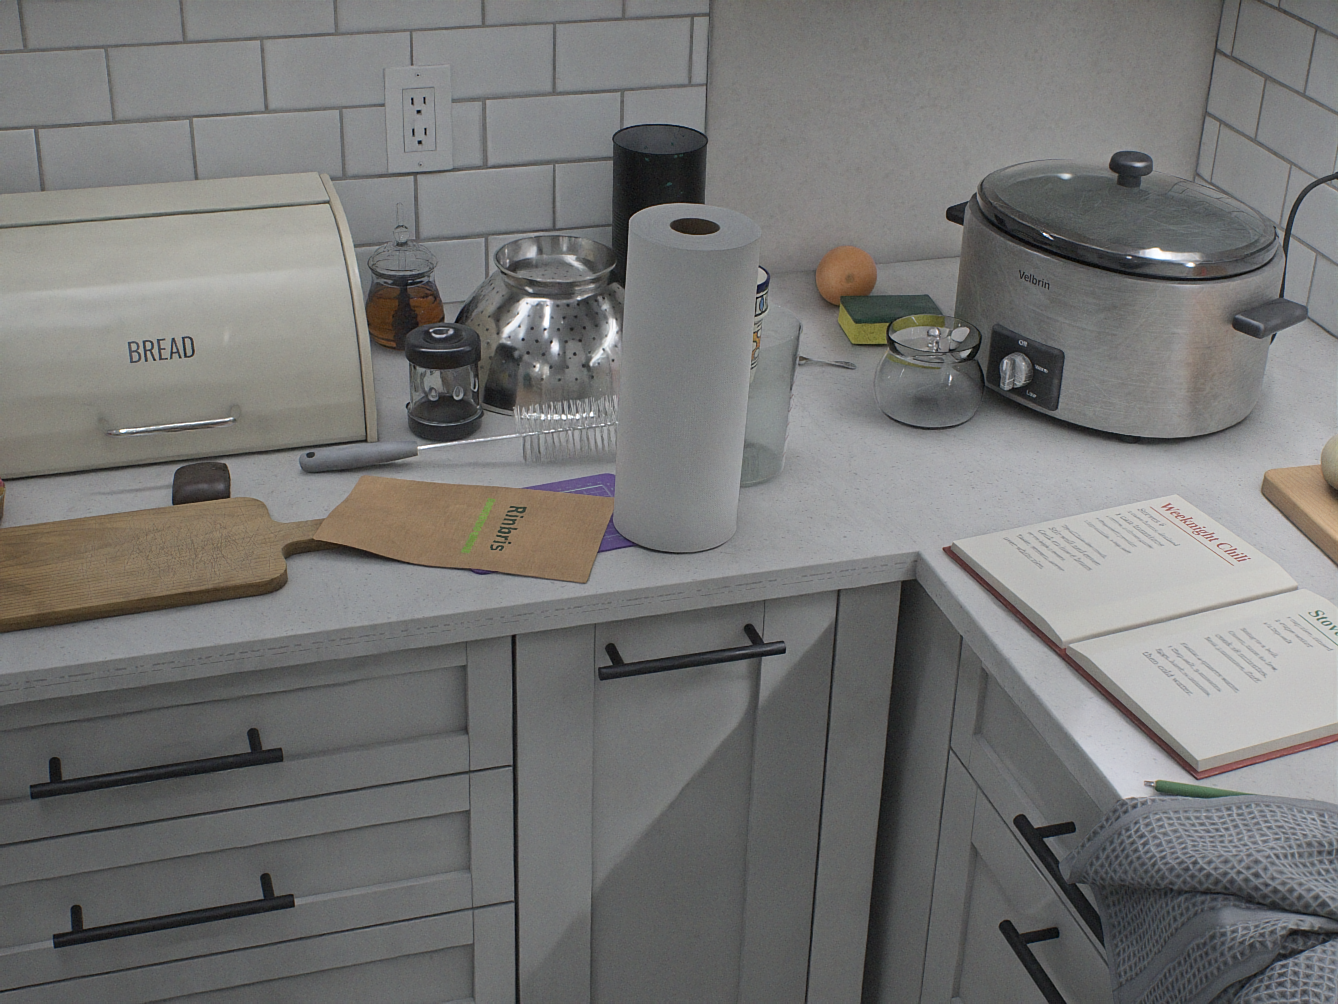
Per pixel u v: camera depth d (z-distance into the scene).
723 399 1.678
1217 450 1.945
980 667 1.731
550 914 1.865
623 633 1.740
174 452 1.849
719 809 1.877
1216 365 1.903
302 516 1.777
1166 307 1.866
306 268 1.886
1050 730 1.544
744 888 1.934
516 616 1.662
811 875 1.941
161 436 1.840
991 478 1.879
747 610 1.769
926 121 2.284
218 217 1.922
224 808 1.701
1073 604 1.651
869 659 1.836
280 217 1.930
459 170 2.138
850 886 1.964
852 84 2.235
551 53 2.106
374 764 1.726
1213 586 1.687
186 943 1.756
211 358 1.841
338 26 2.027
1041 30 2.274
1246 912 1.315
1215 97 2.364
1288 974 1.266
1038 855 1.559
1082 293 1.893
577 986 1.917
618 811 1.842
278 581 1.661
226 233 1.899
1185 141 2.401
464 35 2.069
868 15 2.202
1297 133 2.215
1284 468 1.867
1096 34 2.297
